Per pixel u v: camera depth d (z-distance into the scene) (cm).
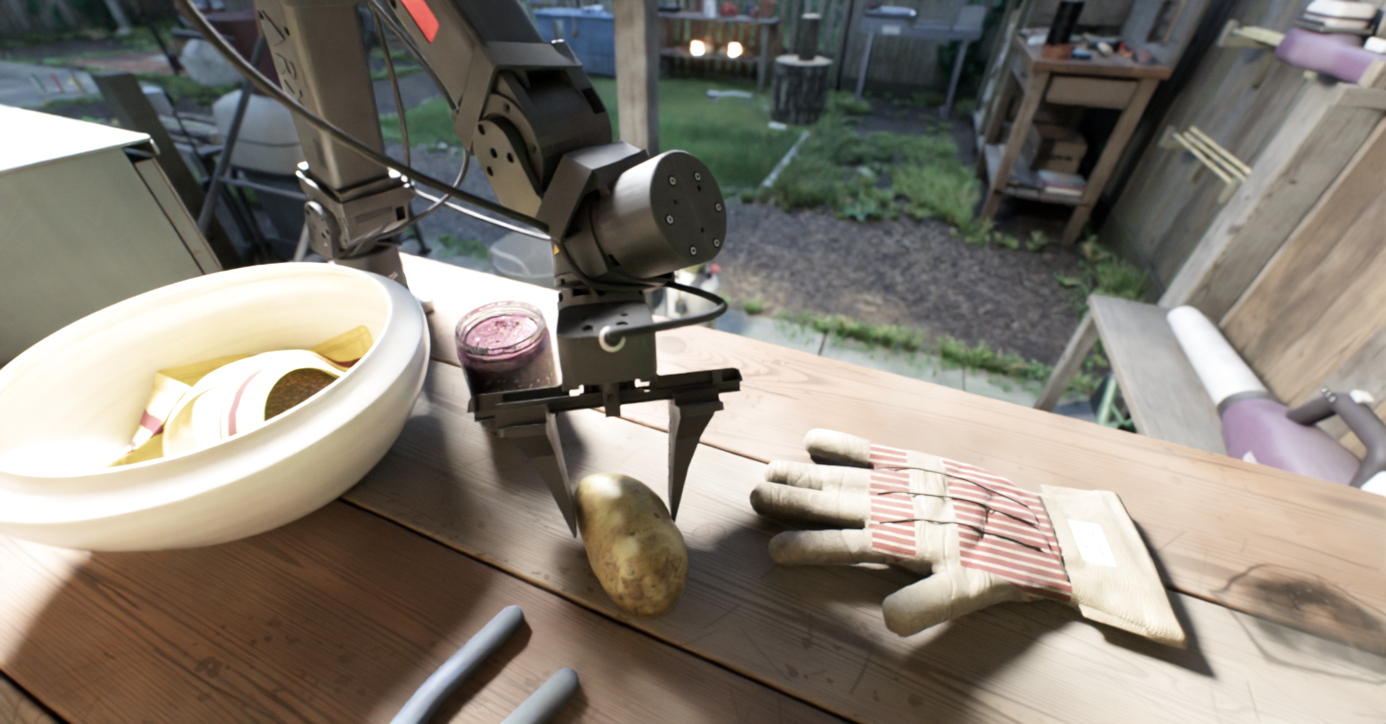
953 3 452.1
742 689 29.0
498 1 29.6
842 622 31.9
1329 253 111.5
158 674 29.1
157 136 182.9
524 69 28.5
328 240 48.7
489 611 32.1
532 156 29.2
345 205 45.9
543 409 31.2
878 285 229.0
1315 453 83.0
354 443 30.3
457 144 373.2
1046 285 232.6
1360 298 102.1
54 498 24.7
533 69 29.0
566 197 28.6
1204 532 37.4
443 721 27.5
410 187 49.8
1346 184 111.9
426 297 57.1
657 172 26.8
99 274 50.2
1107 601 31.7
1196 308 138.0
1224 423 99.5
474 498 38.5
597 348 24.3
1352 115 108.5
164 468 25.6
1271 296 123.5
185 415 34.8
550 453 31.9
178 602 32.2
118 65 562.7
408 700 28.2
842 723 27.8
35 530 24.5
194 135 223.8
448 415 45.1
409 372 33.7
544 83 30.5
